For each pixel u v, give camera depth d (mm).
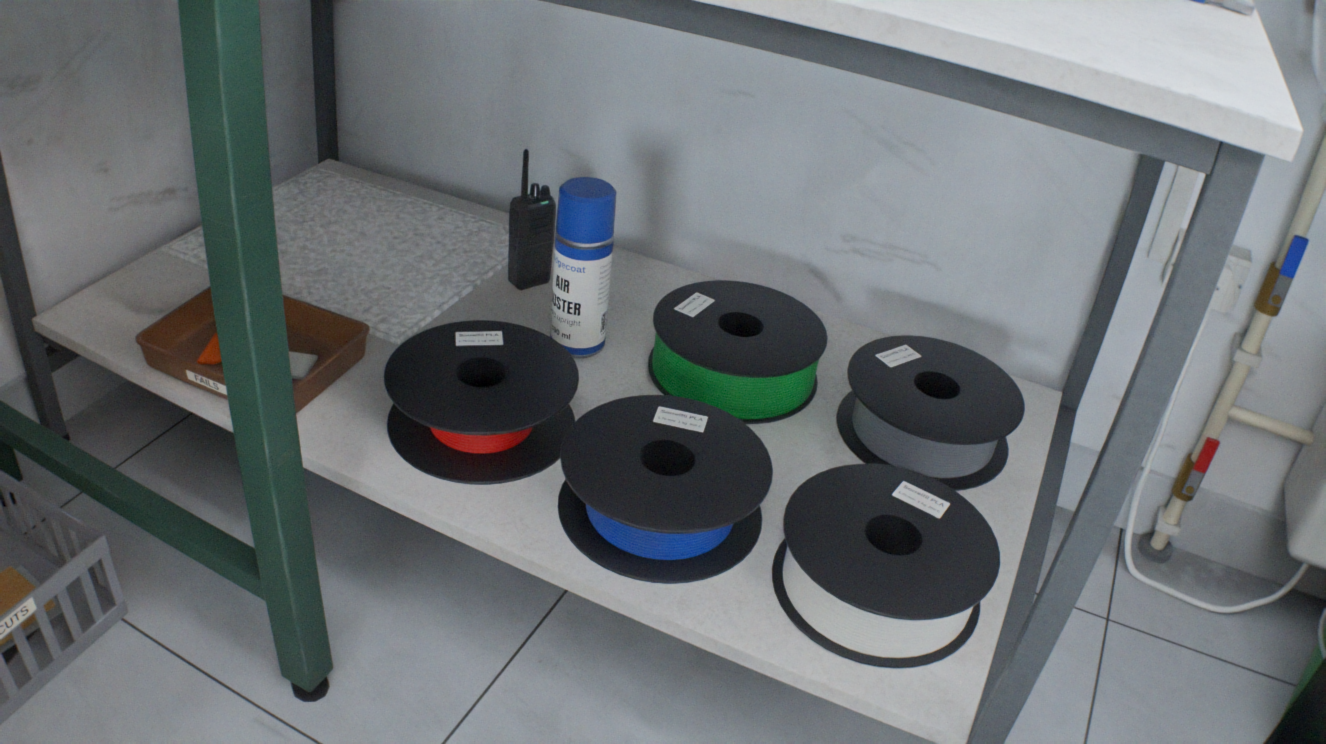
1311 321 1112
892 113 1246
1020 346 1310
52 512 1048
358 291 1295
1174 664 1144
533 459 1058
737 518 919
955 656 885
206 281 1294
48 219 1227
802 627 898
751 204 1396
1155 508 1309
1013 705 750
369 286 1307
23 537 1126
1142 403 596
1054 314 1268
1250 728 1062
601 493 931
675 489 944
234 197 699
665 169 1431
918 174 1268
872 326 1398
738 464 981
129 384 1422
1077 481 1346
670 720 1045
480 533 968
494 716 1029
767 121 1328
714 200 1419
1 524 1143
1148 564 1289
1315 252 1075
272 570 911
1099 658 1148
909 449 1079
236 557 961
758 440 1014
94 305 1226
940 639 879
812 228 1371
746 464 982
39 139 1174
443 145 1587
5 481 1075
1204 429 1202
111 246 1340
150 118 1331
